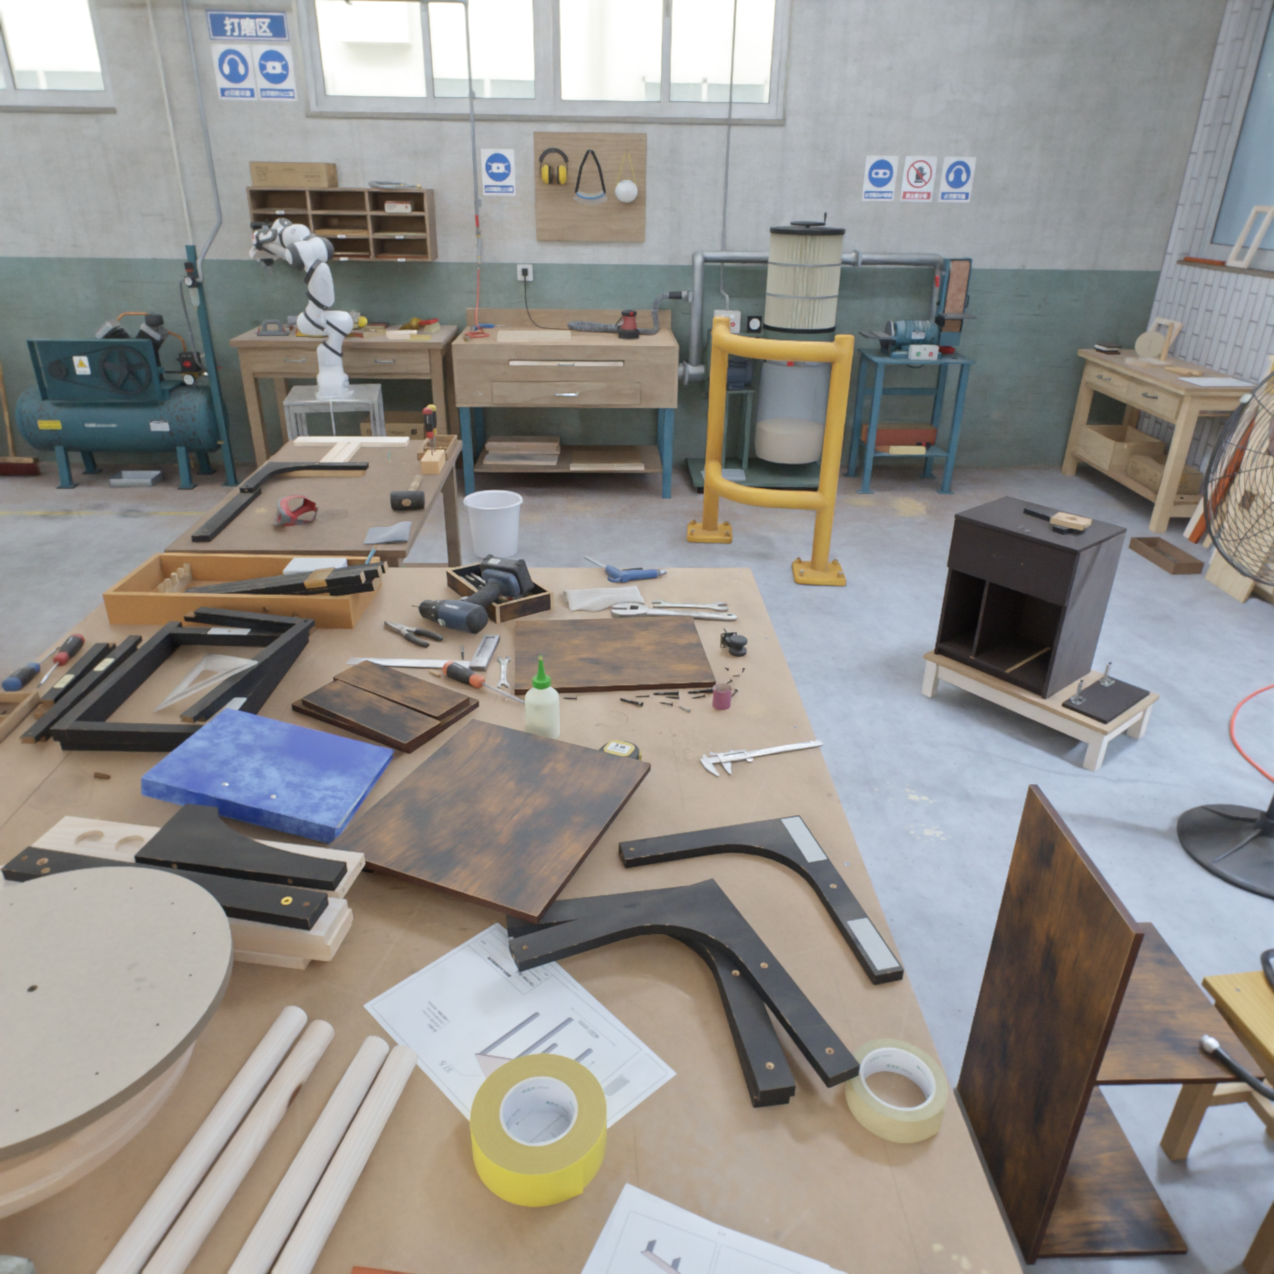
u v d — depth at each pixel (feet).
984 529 9.902
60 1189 3.146
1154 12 16.394
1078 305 18.516
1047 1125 5.012
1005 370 19.025
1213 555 14.955
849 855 4.772
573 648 6.706
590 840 4.586
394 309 18.107
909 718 10.593
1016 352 18.875
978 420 19.456
